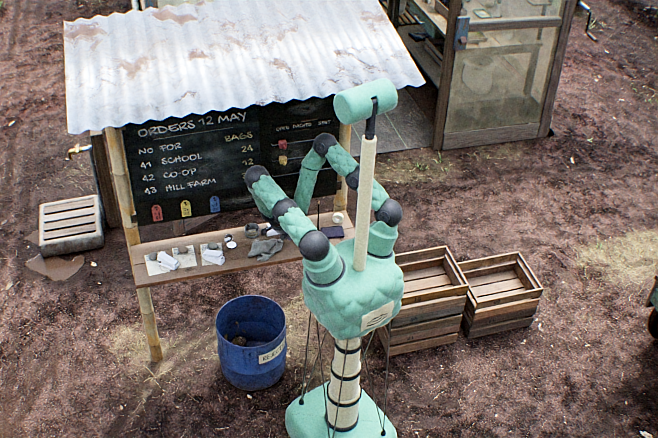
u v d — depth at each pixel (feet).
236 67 9.237
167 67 9.218
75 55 9.357
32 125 20.063
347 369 11.216
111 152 10.733
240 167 11.393
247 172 9.683
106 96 8.806
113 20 9.803
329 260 9.430
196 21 9.862
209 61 9.339
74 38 9.589
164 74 9.091
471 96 19.177
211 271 11.532
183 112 8.712
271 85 9.037
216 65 9.246
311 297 10.167
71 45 9.490
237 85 9.055
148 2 12.618
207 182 11.432
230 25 9.779
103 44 9.469
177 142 10.793
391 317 10.232
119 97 8.843
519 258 14.651
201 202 11.672
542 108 18.918
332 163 9.813
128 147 10.634
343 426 12.175
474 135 18.943
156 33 9.619
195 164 11.144
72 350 14.267
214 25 9.797
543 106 18.878
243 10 10.005
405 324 13.970
